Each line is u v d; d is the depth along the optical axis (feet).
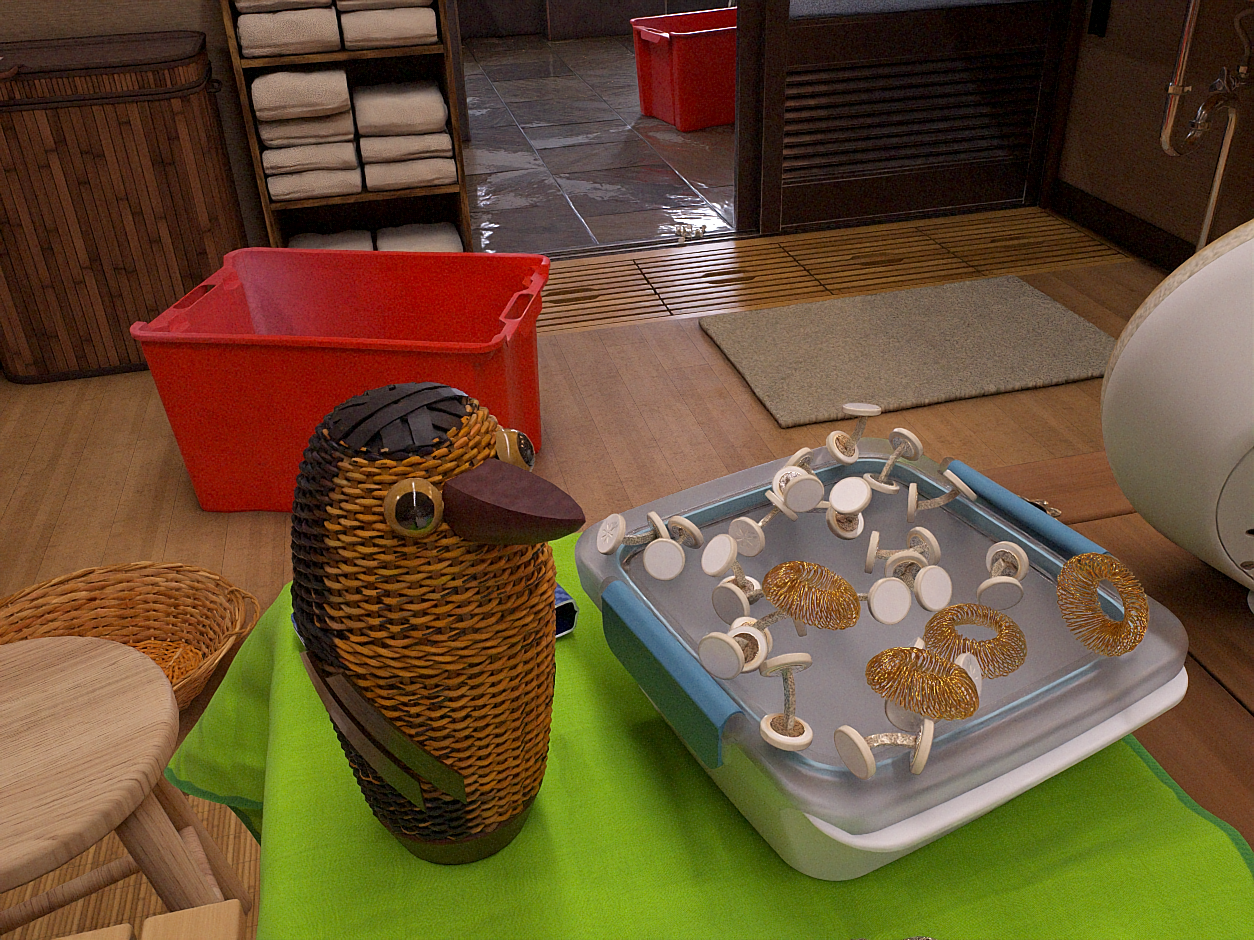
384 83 8.192
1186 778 1.199
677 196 10.959
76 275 7.388
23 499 6.360
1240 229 1.217
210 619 5.121
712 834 1.149
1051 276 8.831
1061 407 6.941
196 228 7.437
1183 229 8.656
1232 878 1.072
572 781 1.217
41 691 2.853
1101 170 9.522
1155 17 8.607
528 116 14.023
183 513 6.180
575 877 1.108
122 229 7.317
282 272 6.643
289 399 5.700
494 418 0.977
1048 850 1.109
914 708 0.965
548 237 10.019
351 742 0.990
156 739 2.682
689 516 1.349
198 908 2.256
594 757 1.246
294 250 6.573
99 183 7.144
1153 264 8.989
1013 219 10.061
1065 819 1.150
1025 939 1.027
